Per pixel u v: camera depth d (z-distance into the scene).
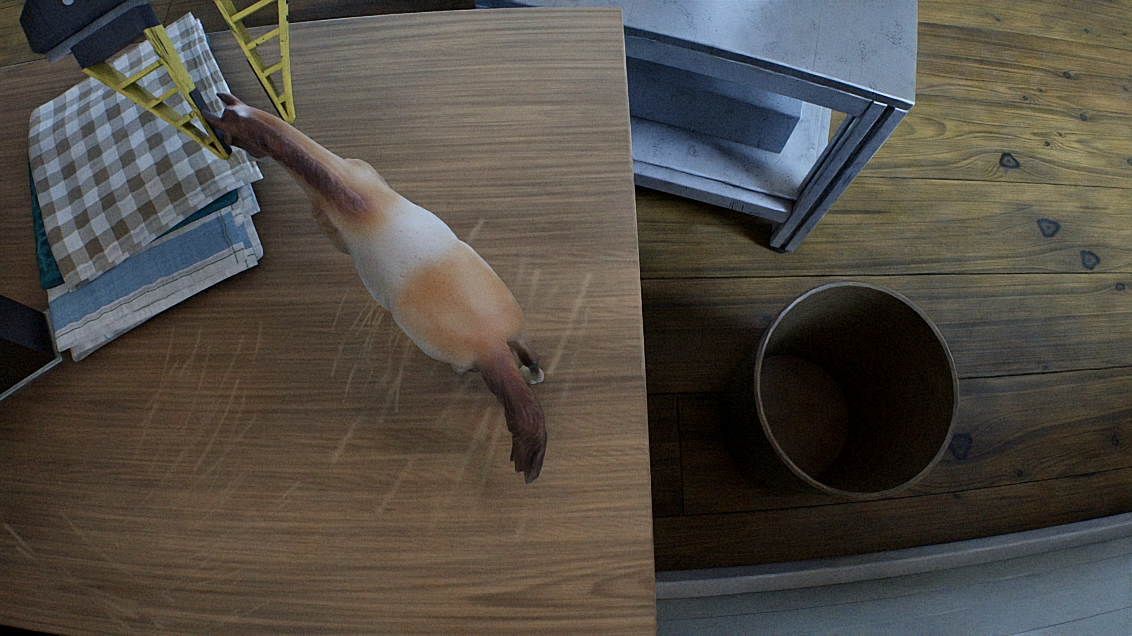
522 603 0.379
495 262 0.437
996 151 1.143
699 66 0.689
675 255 1.063
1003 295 1.062
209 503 0.388
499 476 0.400
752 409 0.740
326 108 0.467
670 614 0.674
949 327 1.043
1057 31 1.240
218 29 1.172
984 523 0.955
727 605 0.708
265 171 0.452
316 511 0.390
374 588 0.379
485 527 0.391
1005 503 0.964
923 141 1.140
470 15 0.493
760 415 0.714
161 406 0.404
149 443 0.396
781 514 0.956
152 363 0.411
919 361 0.793
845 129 0.754
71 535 0.376
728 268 1.059
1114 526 0.821
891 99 0.645
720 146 0.952
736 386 0.855
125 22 0.261
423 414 0.409
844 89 0.653
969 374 1.022
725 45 0.649
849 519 0.955
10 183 0.446
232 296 0.426
